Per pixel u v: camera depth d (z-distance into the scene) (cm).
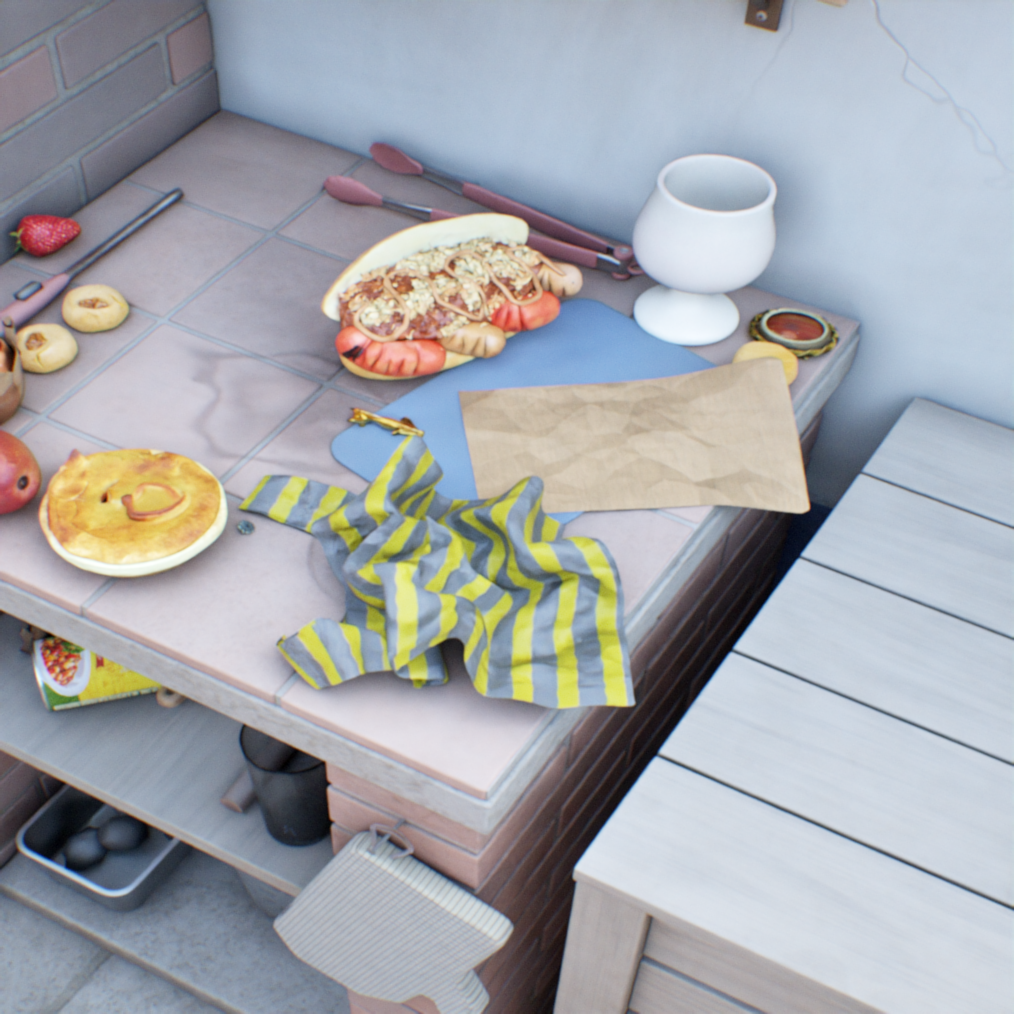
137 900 181.1
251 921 182.4
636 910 107.6
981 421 134.9
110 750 151.1
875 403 140.7
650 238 124.2
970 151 118.2
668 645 133.3
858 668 117.0
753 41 120.3
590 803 137.5
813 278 133.9
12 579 113.7
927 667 117.2
